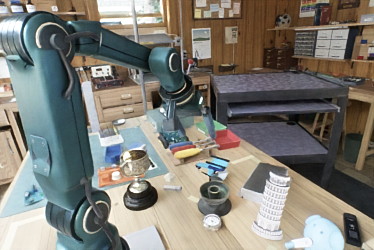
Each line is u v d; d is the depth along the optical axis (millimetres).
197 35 3110
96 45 287
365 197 1908
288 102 1276
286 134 1581
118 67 2858
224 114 1207
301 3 3082
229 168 807
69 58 259
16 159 2144
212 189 631
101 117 2307
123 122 1274
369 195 1927
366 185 2053
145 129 1194
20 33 217
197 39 3129
